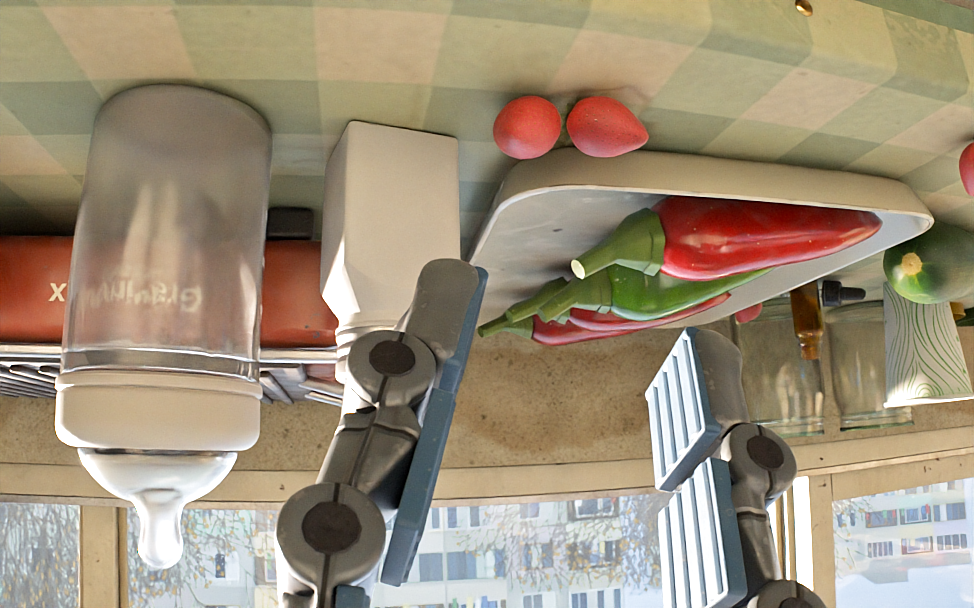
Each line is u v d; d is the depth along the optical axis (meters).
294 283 0.298
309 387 0.368
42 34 0.162
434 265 0.125
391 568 0.094
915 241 0.322
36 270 0.267
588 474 0.624
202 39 0.176
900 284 0.332
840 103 0.223
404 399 0.100
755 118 0.238
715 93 0.220
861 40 0.197
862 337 0.723
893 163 0.275
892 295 0.501
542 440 0.614
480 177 0.292
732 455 0.107
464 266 0.126
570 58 0.199
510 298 0.522
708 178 0.259
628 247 0.287
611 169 0.252
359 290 0.224
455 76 0.208
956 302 0.619
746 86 0.215
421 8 0.172
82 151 0.236
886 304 0.510
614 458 0.625
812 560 0.664
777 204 0.290
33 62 0.174
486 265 0.425
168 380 0.174
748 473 0.105
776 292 0.443
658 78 0.211
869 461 0.700
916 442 0.720
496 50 0.194
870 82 0.207
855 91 0.214
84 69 0.182
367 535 0.080
